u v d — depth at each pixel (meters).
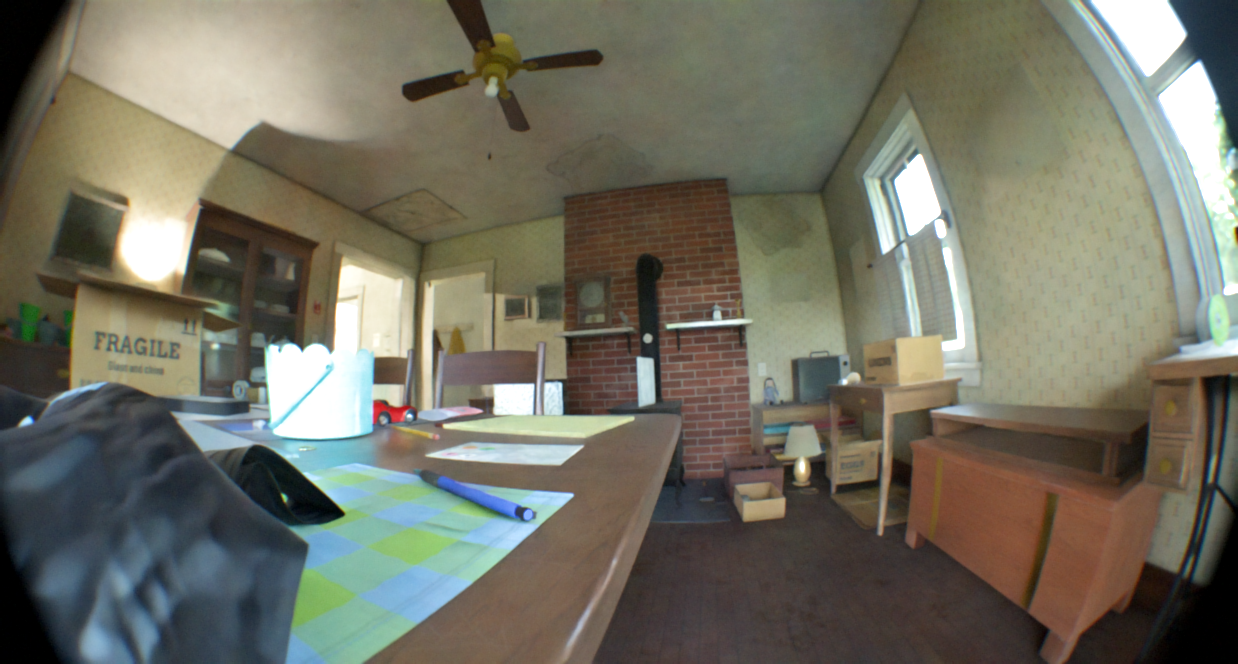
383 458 0.316
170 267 1.170
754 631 0.850
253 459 0.114
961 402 1.310
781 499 1.781
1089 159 0.368
